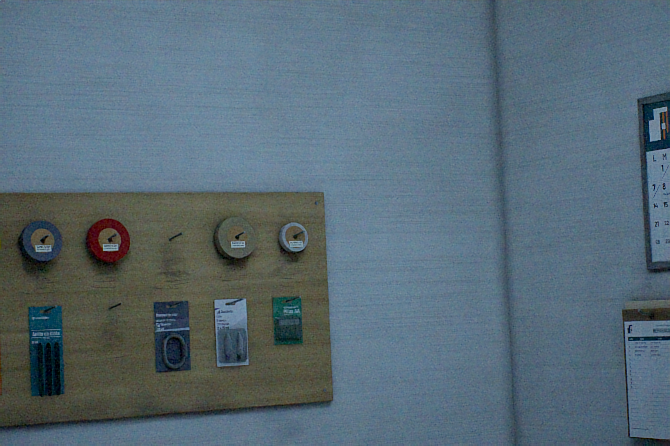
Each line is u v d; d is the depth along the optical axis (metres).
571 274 4.412
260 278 4.233
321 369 4.308
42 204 3.940
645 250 4.155
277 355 4.243
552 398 4.489
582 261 4.372
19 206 3.910
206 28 4.224
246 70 4.276
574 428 4.408
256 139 4.277
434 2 4.603
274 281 4.254
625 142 4.217
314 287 4.314
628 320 4.170
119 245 4.003
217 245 4.154
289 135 4.329
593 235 4.331
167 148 4.142
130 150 4.089
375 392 4.410
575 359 4.401
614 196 4.257
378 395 4.414
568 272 4.423
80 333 3.967
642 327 4.123
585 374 4.366
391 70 4.511
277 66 4.325
